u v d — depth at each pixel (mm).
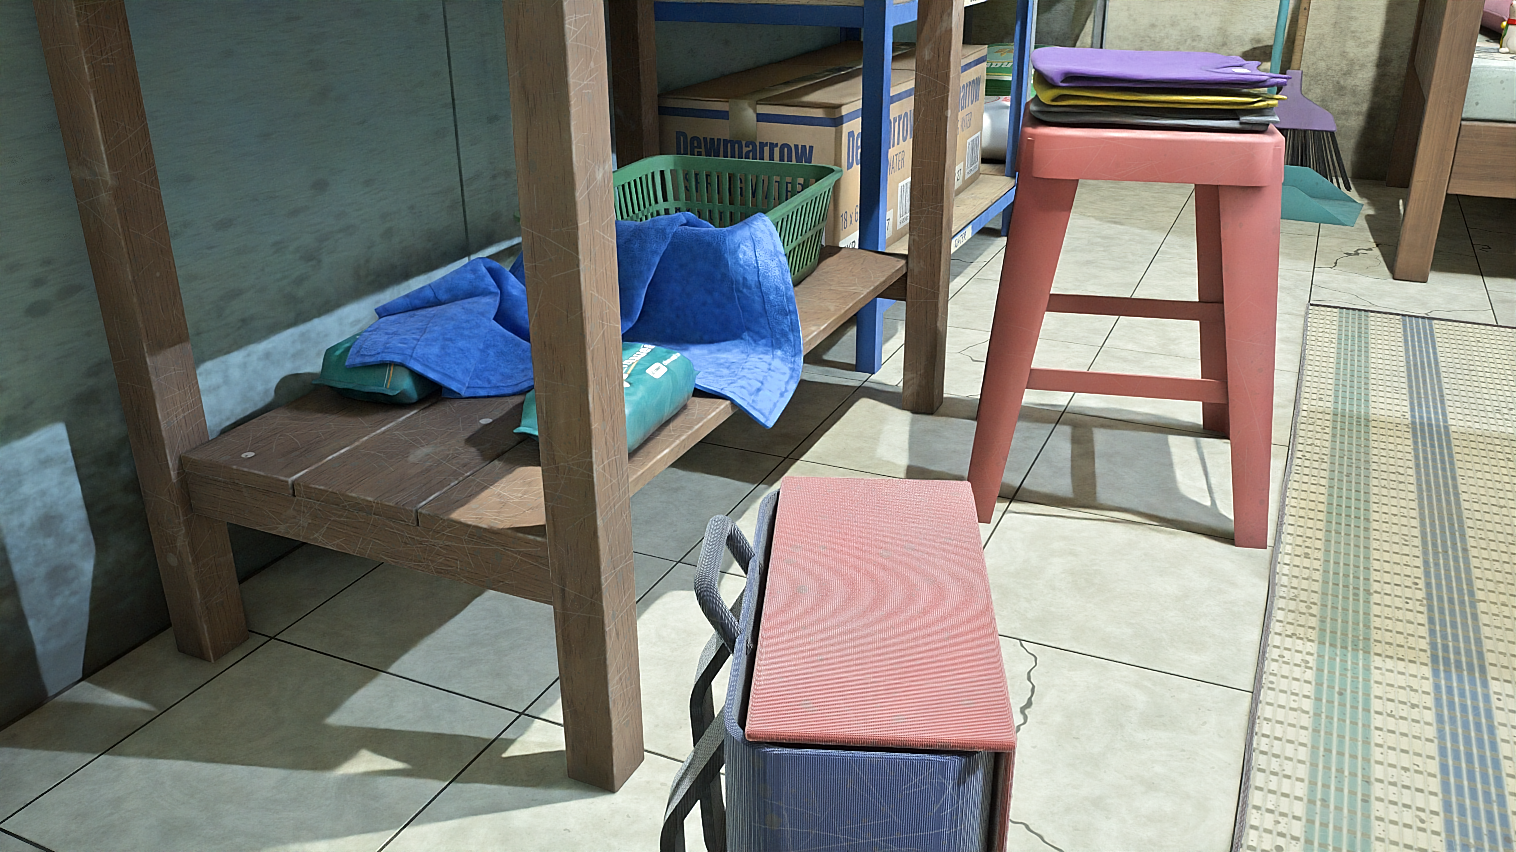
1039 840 945
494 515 982
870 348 1863
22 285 1037
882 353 1965
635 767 1023
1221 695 1115
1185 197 2967
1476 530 1398
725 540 664
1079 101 1280
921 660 585
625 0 1698
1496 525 1403
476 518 977
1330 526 1405
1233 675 1143
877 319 1847
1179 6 3183
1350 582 1295
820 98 1823
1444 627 1208
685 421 1156
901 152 2045
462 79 1521
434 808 985
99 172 994
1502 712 1080
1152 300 1598
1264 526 1356
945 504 735
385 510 1009
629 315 1320
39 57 1019
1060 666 1160
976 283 2318
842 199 1838
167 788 1009
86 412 1113
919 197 1621
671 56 1989
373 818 975
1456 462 1567
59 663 1128
